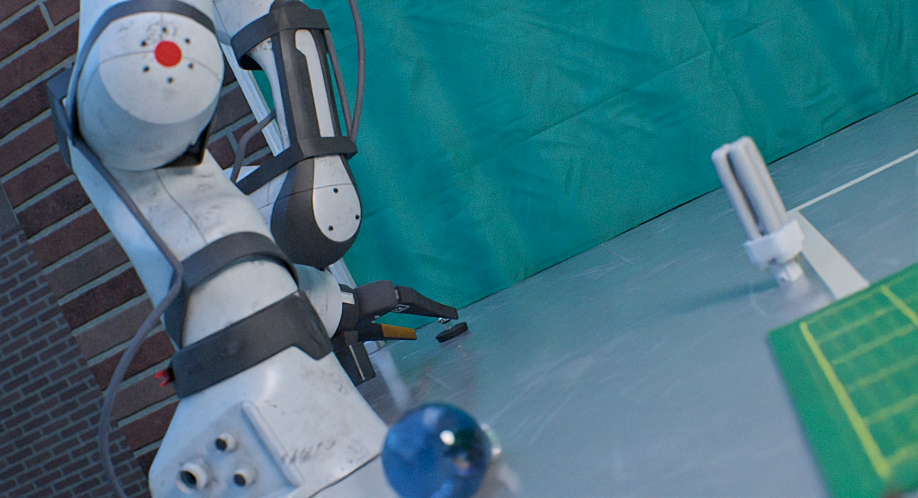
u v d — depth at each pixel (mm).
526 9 1620
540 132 1626
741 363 628
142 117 795
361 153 1680
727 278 897
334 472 855
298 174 1063
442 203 1671
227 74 1919
